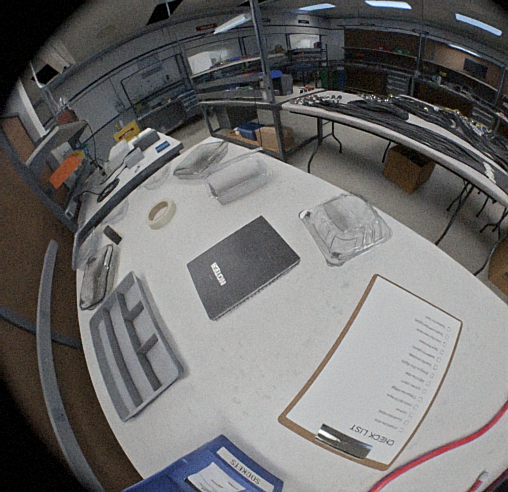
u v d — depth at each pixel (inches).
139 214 21.15
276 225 16.81
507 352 6.98
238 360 10.94
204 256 15.29
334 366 10.05
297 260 14.12
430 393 7.65
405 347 9.89
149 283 14.89
